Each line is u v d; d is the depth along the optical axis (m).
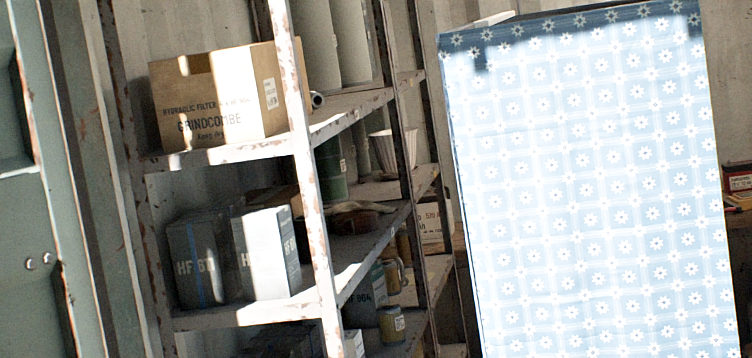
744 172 4.730
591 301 2.748
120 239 2.458
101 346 2.230
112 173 2.471
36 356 2.156
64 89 2.177
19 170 2.115
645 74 2.629
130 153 2.534
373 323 3.609
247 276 2.611
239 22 3.648
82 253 2.203
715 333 2.709
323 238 2.486
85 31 2.430
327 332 2.520
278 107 2.710
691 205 2.666
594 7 3.451
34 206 2.127
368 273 3.583
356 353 2.992
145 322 2.540
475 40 2.697
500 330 2.794
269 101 2.629
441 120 5.085
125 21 2.651
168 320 2.583
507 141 2.725
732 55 4.834
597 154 2.686
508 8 4.986
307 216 2.484
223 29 3.417
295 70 2.436
